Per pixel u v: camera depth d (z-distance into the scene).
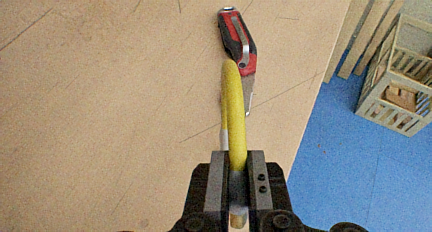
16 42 0.292
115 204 0.229
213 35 0.335
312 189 1.202
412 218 1.199
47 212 0.220
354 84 1.523
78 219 0.220
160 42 0.319
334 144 1.324
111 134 0.258
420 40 1.445
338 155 1.298
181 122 0.273
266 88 0.307
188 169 0.252
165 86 0.291
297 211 1.148
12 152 0.238
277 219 0.075
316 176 1.233
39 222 0.216
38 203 0.222
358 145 1.339
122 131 0.261
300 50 0.342
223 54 0.322
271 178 0.103
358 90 1.506
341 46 1.311
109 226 0.221
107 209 0.227
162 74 0.298
